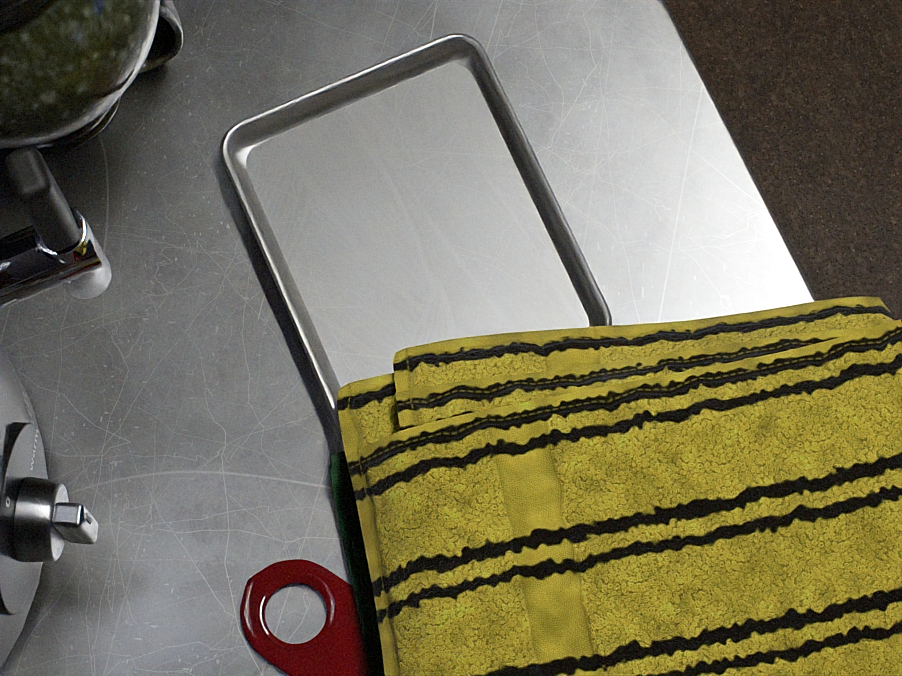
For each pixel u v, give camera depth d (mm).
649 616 854
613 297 939
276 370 938
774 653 848
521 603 857
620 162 955
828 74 1931
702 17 1952
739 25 1948
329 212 953
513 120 948
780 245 941
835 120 1919
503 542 864
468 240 946
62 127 882
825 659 846
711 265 940
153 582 916
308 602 911
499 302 938
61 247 794
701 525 863
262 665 905
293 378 937
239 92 973
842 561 856
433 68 968
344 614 905
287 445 929
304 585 913
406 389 903
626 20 973
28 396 930
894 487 863
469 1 979
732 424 873
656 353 907
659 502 866
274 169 959
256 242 954
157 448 932
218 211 959
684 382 883
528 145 944
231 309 946
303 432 930
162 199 962
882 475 864
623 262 943
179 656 907
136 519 924
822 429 869
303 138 963
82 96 873
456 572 863
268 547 918
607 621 854
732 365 885
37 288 812
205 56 979
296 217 953
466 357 908
